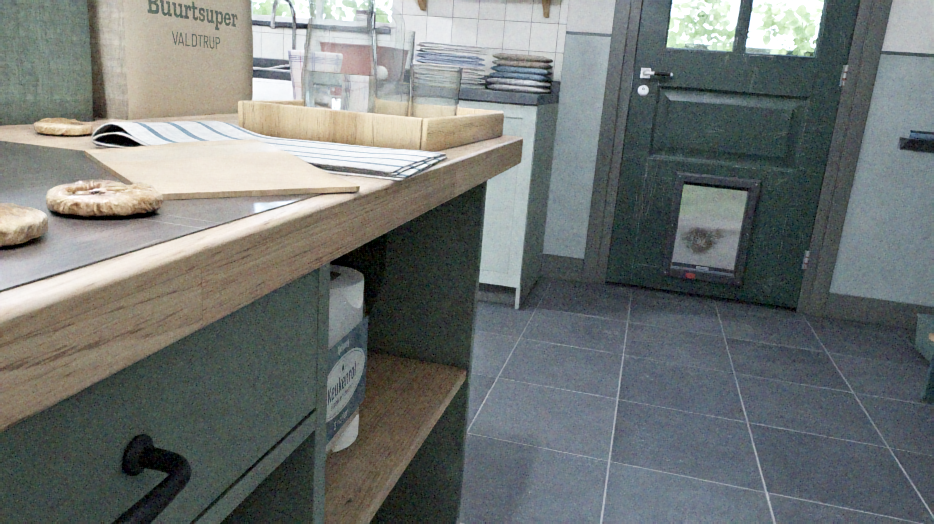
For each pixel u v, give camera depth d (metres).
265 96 3.060
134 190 0.385
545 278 3.556
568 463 1.837
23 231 0.308
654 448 1.949
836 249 3.198
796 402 2.322
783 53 14.744
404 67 3.296
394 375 1.130
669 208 3.360
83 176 0.489
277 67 3.619
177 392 0.401
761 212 3.258
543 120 2.993
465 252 1.132
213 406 0.440
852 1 2.969
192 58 1.034
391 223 0.597
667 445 1.971
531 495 1.682
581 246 3.512
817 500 1.757
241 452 0.481
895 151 3.059
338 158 0.643
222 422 0.452
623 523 1.602
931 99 2.979
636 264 3.463
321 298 0.575
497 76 3.155
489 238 2.983
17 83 0.756
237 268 0.374
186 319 0.337
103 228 0.352
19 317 0.244
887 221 3.132
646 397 2.269
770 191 3.227
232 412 0.462
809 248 3.241
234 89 1.152
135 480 0.376
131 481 0.373
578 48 3.295
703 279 3.383
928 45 2.937
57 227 0.347
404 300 1.180
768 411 2.238
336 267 0.916
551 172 3.464
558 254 3.552
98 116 0.919
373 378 1.113
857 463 1.955
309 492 0.617
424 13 3.434
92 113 0.859
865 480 1.869
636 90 3.273
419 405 1.035
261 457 0.518
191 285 0.337
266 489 0.628
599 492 1.716
